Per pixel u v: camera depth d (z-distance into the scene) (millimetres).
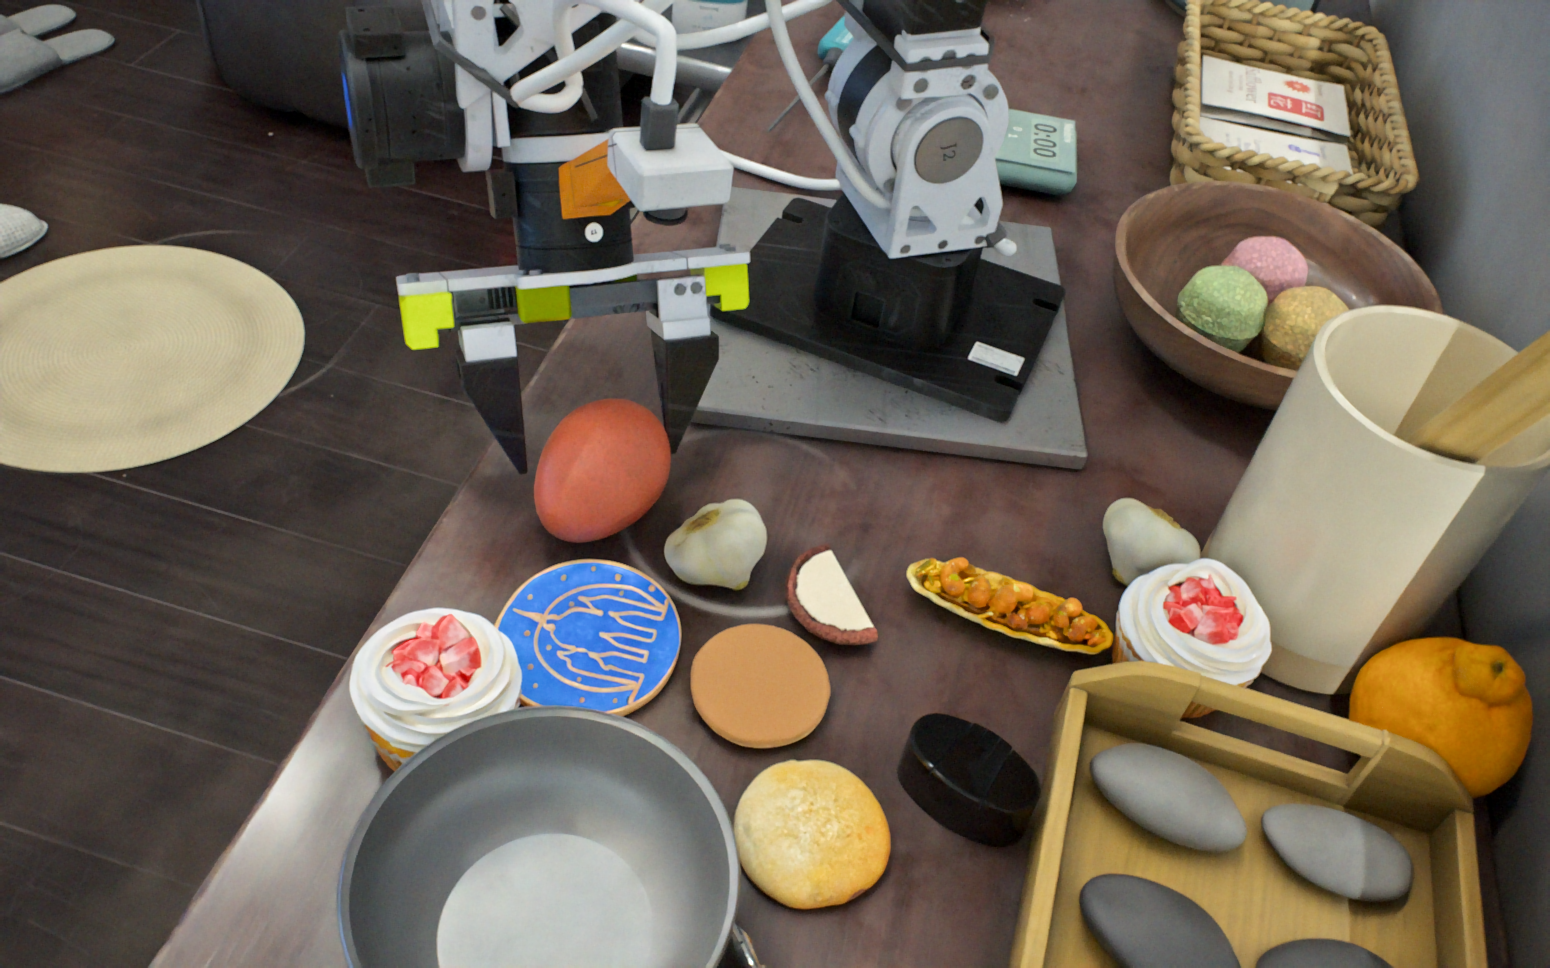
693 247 790
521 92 513
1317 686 592
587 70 544
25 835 1325
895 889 505
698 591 599
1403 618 556
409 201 2178
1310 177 831
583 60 479
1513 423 459
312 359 1877
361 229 2109
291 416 1791
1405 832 541
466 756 486
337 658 1519
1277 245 753
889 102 611
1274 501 557
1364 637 564
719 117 902
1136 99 989
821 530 635
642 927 479
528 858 494
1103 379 743
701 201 461
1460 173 864
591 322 728
